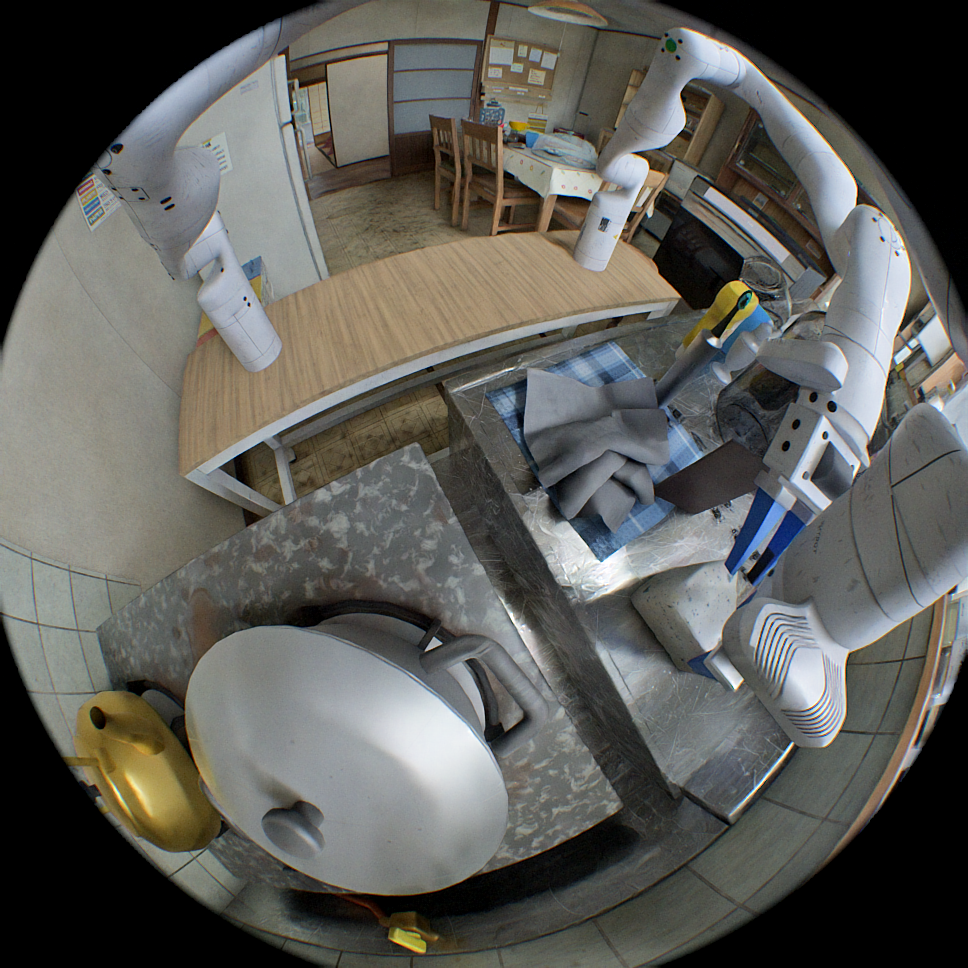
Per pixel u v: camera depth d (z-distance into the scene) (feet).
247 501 1.976
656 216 6.019
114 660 0.472
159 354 1.830
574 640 0.938
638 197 3.297
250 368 1.495
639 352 1.191
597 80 3.819
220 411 1.428
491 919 0.277
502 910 0.322
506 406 1.019
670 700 0.755
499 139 2.857
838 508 0.245
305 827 0.172
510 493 0.916
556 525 0.912
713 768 0.598
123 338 1.182
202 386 1.470
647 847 0.436
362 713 0.318
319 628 0.473
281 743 0.271
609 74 3.278
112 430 1.093
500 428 0.995
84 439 0.760
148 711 0.356
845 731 0.265
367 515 0.846
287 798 0.230
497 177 3.615
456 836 0.256
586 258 2.050
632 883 0.296
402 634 0.746
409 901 0.388
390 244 5.185
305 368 1.565
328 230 5.394
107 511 0.939
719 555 0.932
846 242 0.218
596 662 0.819
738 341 1.017
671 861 0.316
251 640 0.344
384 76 3.910
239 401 1.460
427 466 0.912
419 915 0.262
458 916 0.302
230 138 1.055
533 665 0.760
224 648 0.330
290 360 1.577
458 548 0.844
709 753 0.676
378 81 4.071
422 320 1.743
